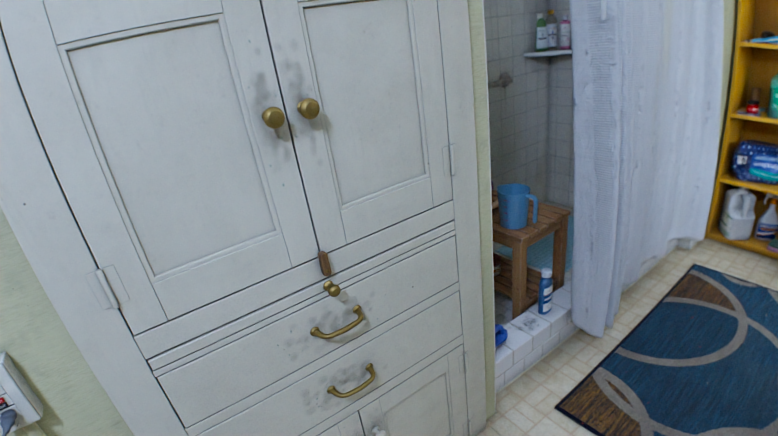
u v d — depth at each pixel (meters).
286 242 0.745
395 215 0.868
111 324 0.616
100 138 0.543
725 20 1.614
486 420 1.390
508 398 1.458
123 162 0.569
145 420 0.692
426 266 0.967
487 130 0.972
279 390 0.837
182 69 0.576
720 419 1.199
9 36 0.440
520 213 1.529
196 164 0.627
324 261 0.782
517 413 1.395
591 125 1.273
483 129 0.963
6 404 0.534
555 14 2.235
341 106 0.733
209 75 0.599
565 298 1.675
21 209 0.505
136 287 0.622
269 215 0.720
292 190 0.721
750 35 1.765
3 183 0.484
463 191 0.960
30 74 0.467
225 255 0.690
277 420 0.857
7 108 0.463
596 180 1.326
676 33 1.469
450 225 0.968
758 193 2.053
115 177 0.569
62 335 0.595
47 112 0.491
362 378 0.961
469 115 0.899
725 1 1.570
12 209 0.498
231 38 0.592
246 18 0.595
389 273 0.908
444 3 0.776
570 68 2.292
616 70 1.155
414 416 1.133
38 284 0.558
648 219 1.792
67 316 0.575
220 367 0.746
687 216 1.955
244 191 0.682
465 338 1.140
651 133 1.488
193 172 0.628
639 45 1.345
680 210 1.948
